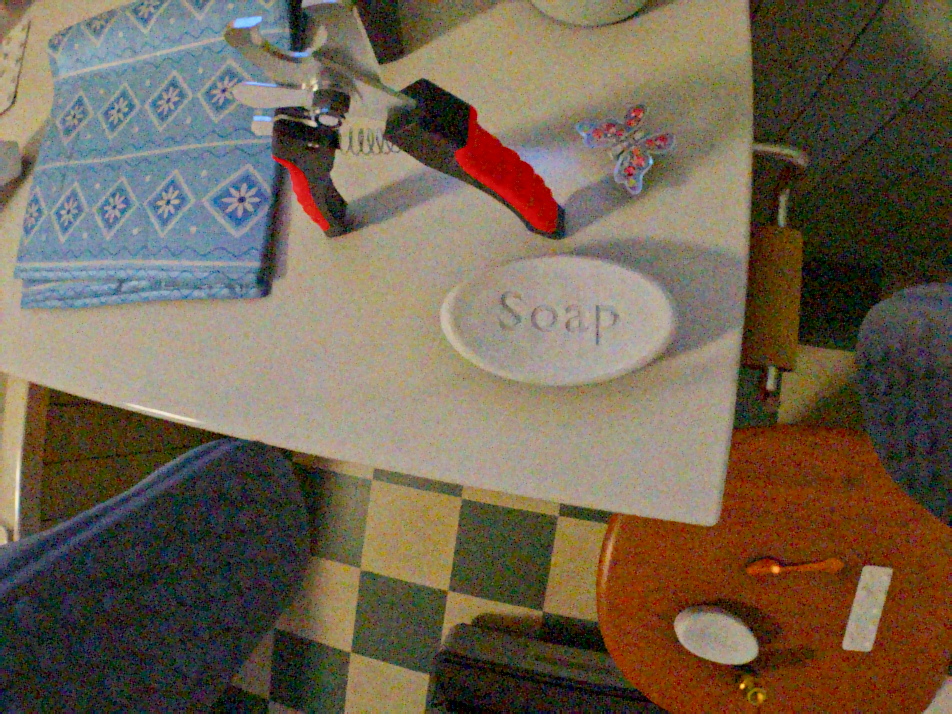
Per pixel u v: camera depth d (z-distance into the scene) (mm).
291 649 1072
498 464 224
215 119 264
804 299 923
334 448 240
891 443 53
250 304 257
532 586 981
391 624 1031
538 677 782
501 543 1001
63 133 291
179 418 261
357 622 1046
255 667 1087
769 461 509
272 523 66
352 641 1045
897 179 550
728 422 206
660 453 210
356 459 238
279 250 256
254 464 67
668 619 513
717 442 206
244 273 249
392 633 1029
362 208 248
